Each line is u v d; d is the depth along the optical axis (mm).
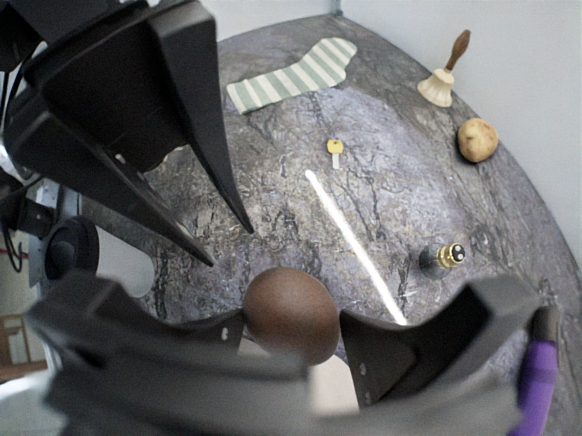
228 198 112
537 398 127
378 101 351
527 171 284
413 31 357
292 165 309
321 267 260
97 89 51
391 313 235
